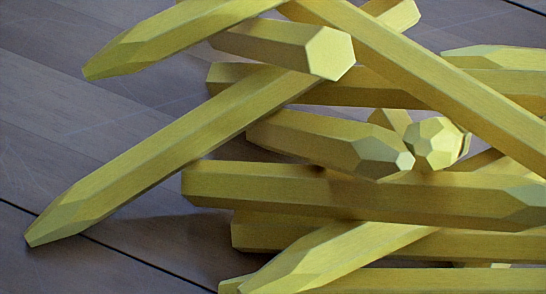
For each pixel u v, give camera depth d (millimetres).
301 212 335
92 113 389
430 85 335
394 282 326
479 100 329
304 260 320
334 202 323
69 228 351
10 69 398
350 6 353
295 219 349
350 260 323
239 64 387
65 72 400
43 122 385
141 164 351
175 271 354
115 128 386
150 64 353
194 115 357
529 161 323
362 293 327
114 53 351
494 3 444
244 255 360
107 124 387
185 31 349
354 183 319
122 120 389
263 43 336
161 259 356
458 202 298
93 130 385
